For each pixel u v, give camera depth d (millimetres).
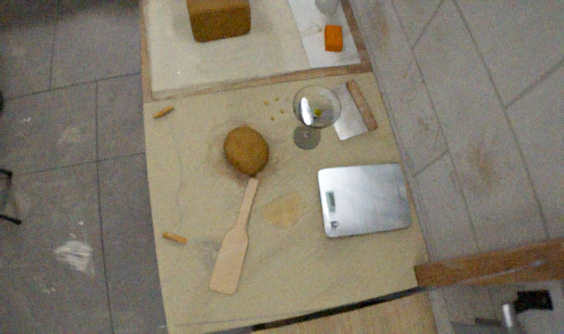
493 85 576
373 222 896
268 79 1027
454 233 771
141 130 1770
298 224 900
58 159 1690
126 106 1805
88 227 1600
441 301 862
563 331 474
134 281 1543
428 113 808
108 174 1687
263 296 839
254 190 905
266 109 992
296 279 857
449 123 731
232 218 893
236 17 977
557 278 425
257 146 886
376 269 877
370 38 1044
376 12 969
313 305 840
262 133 969
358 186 923
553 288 492
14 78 1813
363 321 891
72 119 1762
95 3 2005
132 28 1960
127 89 1836
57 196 1632
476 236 690
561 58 426
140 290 1533
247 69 1022
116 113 1789
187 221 882
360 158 967
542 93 472
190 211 890
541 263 433
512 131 550
